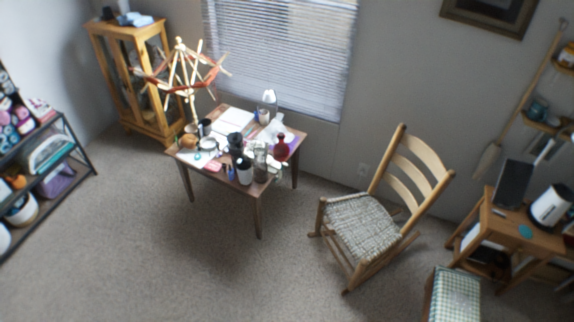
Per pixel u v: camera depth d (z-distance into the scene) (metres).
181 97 2.416
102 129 2.653
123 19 1.788
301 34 1.584
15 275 1.619
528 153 1.444
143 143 2.558
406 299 1.671
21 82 1.778
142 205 2.096
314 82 1.757
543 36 1.082
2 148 1.504
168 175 2.306
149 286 1.677
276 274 1.775
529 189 1.600
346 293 1.630
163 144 2.552
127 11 1.892
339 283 1.739
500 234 1.320
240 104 2.184
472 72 1.348
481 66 1.308
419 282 1.741
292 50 1.674
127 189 2.192
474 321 1.290
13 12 1.552
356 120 1.849
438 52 1.364
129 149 2.496
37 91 1.923
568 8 0.963
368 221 1.629
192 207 2.100
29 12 1.652
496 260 1.652
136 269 1.747
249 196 1.648
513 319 1.543
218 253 1.855
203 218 2.038
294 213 2.097
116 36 1.791
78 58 2.170
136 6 1.950
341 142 2.020
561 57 1.041
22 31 1.657
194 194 2.183
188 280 1.726
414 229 2.018
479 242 1.419
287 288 1.718
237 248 1.893
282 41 1.658
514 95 1.315
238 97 2.145
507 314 1.565
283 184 2.279
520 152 1.487
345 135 1.966
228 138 1.492
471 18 1.167
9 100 1.539
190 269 1.771
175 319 1.552
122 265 1.759
